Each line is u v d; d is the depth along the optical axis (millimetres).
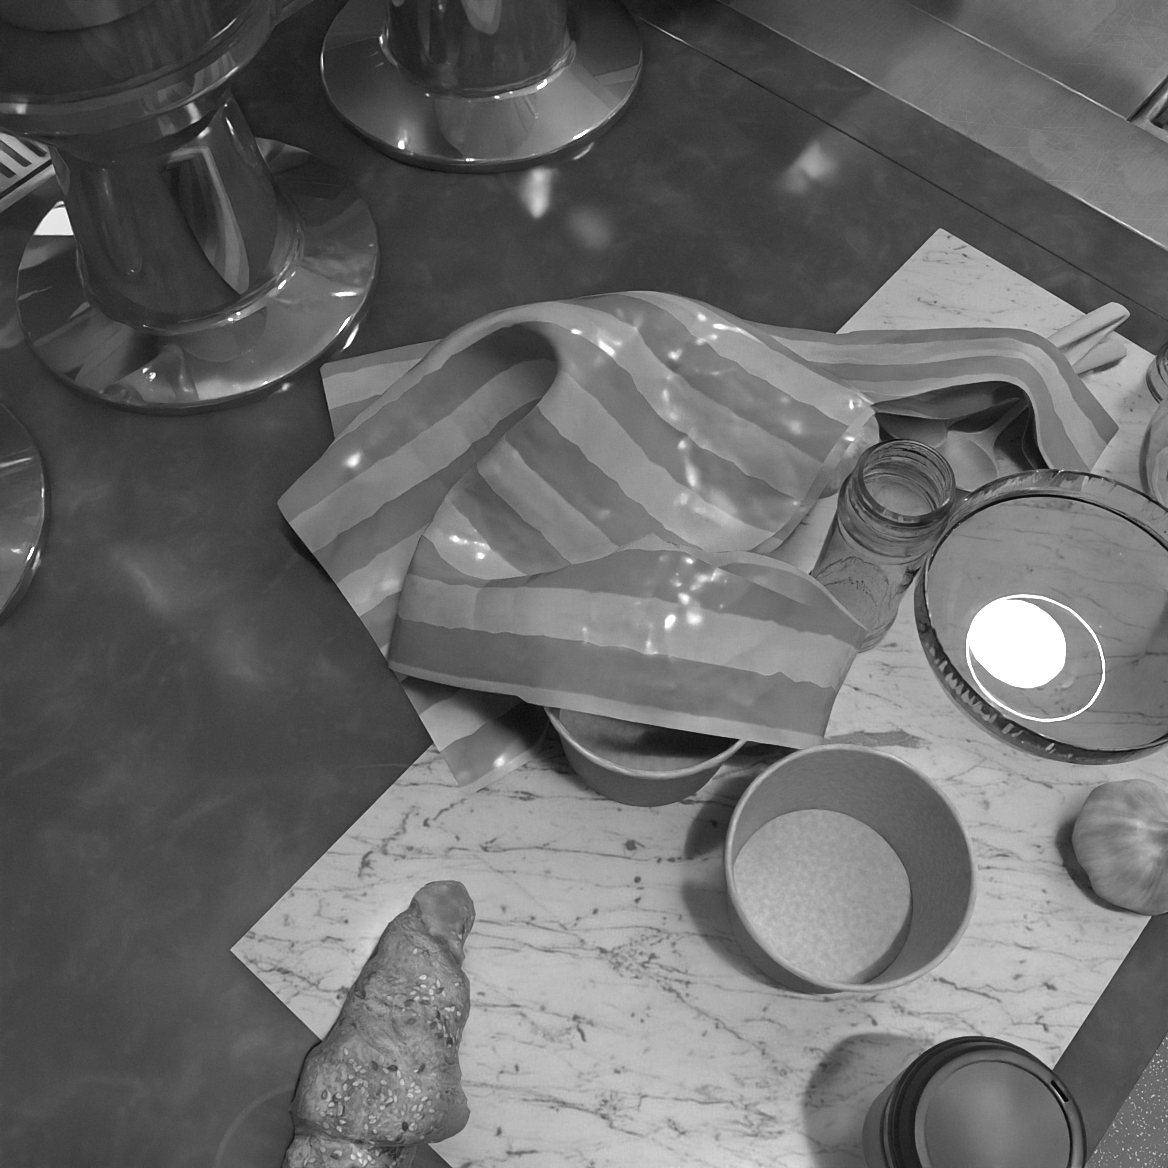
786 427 560
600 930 522
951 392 628
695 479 573
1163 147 748
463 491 562
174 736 565
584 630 483
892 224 715
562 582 496
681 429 574
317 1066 460
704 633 479
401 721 569
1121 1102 493
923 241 709
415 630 539
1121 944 519
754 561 508
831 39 791
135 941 521
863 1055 499
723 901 528
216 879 534
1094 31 799
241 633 589
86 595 598
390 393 573
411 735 566
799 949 509
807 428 557
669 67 776
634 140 745
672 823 544
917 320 677
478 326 563
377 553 595
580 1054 498
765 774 478
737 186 728
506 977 512
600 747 550
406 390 571
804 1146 482
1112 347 658
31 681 577
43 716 569
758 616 488
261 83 768
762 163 737
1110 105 765
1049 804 548
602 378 543
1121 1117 1309
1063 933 522
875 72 776
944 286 689
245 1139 485
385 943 487
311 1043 503
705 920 524
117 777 555
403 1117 447
